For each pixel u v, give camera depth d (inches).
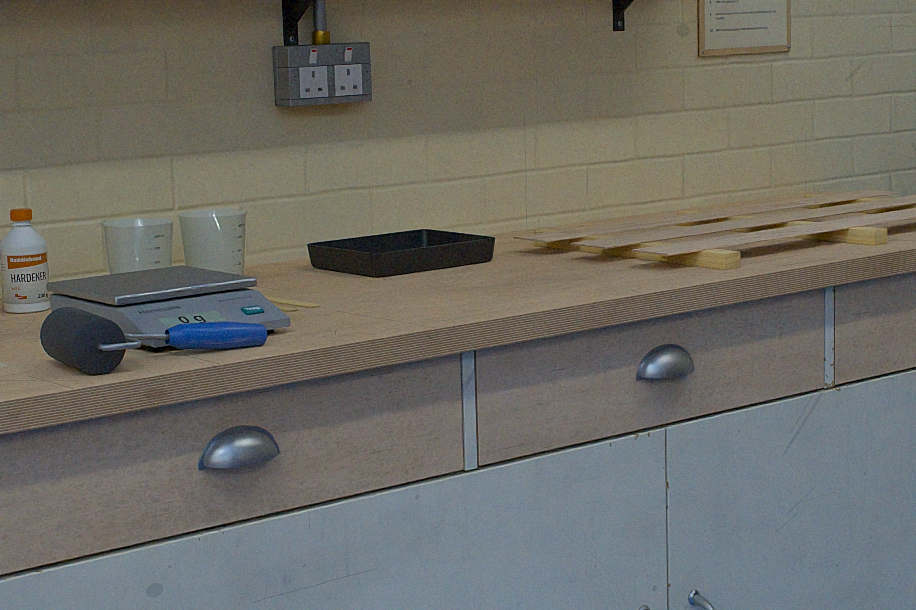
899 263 108.49
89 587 79.03
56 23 101.12
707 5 131.06
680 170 131.42
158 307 85.73
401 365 88.18
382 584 88.70
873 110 143.59
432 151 117.75
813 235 114.09
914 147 147.08
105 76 103.23
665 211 130.70
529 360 93.09
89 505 78.73
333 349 84.35
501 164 121.32
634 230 120.97
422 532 89.88
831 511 108.52
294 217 111.85
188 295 87.33
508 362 92.25
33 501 77.11
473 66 119.08
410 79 116.12
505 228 122.08
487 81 119.91
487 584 92.77
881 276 107.61
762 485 104.60
